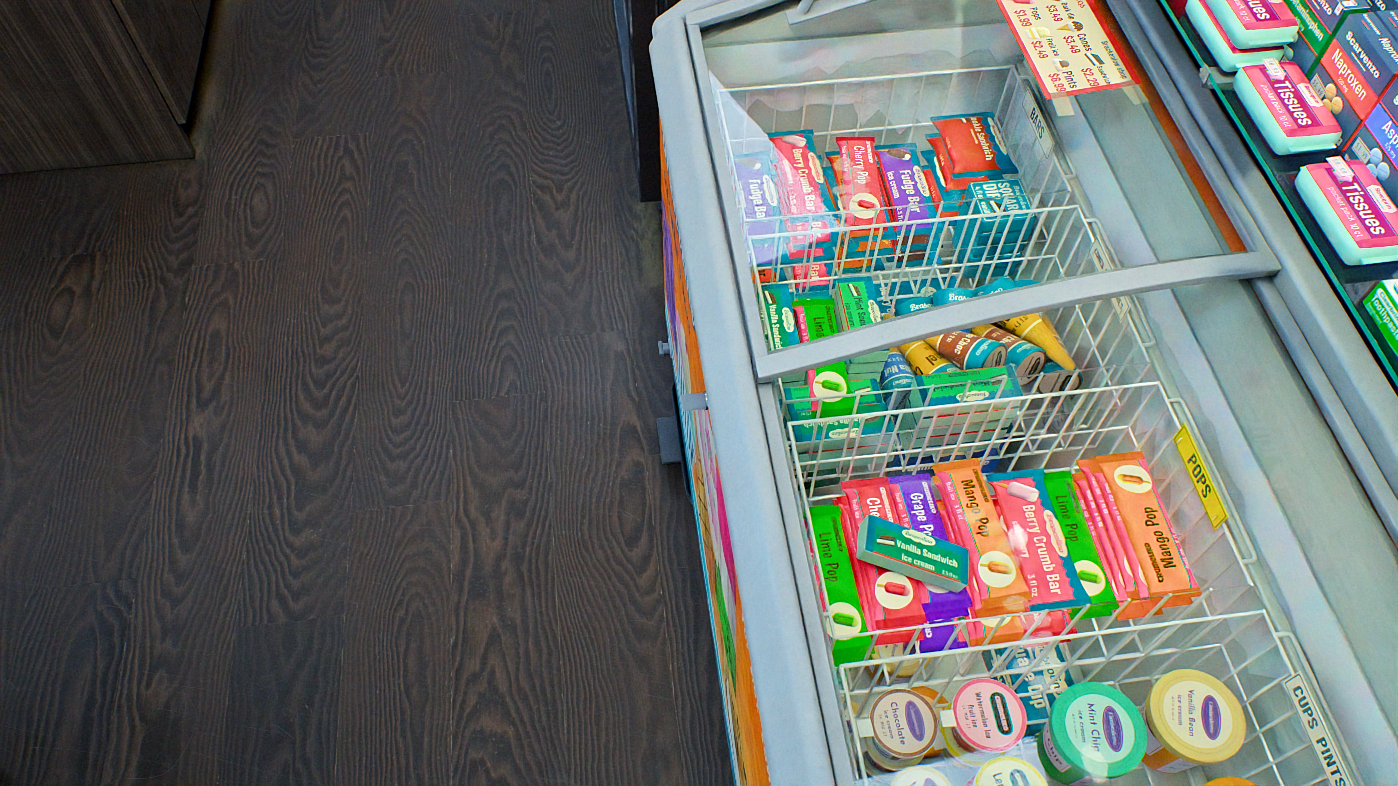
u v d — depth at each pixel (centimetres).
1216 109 116.7
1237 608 115.1
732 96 153.0
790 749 89.8
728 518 105.0
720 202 127.5
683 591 181.0
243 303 215.7
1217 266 105.0
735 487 105.1
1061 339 147.1
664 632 176.8
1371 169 83.4
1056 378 141.4
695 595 180.6
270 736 166.6
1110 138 132.0
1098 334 141.0
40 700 169.5
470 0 272.6
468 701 170.0
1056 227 150.3
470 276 220.3
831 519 125.5
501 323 213.4
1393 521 91.3
